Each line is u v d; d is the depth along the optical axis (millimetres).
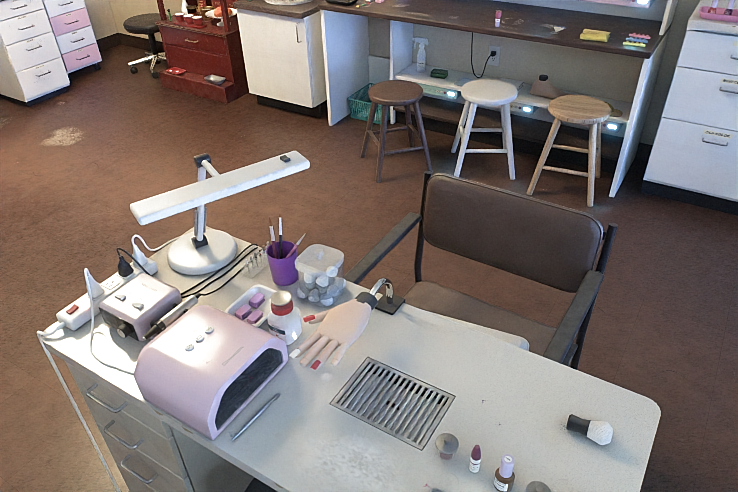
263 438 1070
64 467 1892
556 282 1617
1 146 3737
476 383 1155
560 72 3340
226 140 3709
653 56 2694
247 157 3522
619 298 2445
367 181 3258
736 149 2677
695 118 2700
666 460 1848
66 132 3872
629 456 1019
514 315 1744
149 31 4417
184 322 1166
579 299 1447
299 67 3694
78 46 4520
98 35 5088
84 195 3230
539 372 1172
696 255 2655
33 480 1859
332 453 1040
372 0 3382
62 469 1887
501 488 963
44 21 4095
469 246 1719
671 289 2480
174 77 4312
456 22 3013
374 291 1239
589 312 1638
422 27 3646
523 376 1166
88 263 2743
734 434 1915
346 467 1017
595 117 2791
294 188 3222
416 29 3675
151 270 1440
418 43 3719
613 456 1019
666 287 2491
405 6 3274
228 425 1094
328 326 1156
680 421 1961
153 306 1260
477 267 2634
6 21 3886
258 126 3857
